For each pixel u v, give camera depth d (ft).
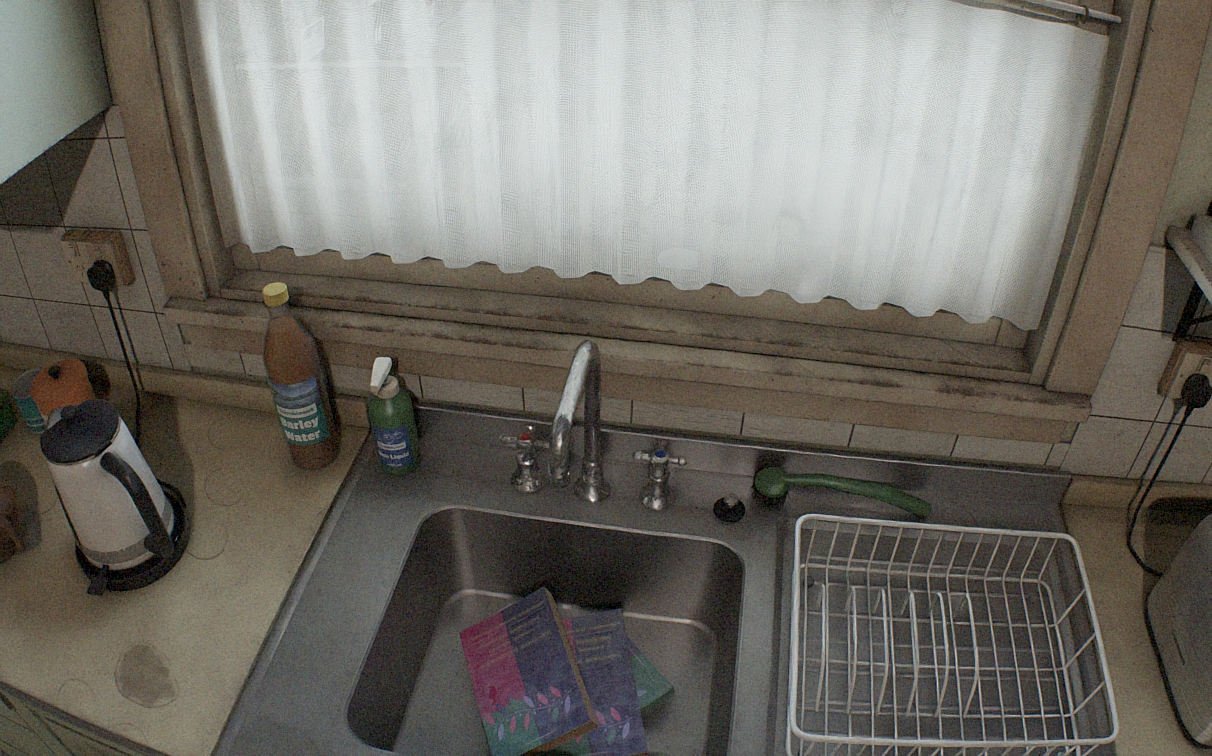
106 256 3.726
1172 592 2.958
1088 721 2.801
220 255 3.844
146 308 4.020
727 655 3.463
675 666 3.760
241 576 3.385
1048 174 2.987
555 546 3.827
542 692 3.334
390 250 3.698
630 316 3.698
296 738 2.795
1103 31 2.656
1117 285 3.042
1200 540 2.829
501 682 3.444
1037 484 3.725
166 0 3.031
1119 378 3.342
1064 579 3.401
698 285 3.530
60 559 3.348
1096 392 3.407
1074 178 2.934
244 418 4.203
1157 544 3.516
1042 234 3.109
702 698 3.619
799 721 2.945
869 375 3.490
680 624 3.953
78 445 2.948
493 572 3.997
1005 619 3.264
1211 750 2.577
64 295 4.078
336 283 3.888
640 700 3.462
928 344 3.573
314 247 3.866
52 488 3.704
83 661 2.928
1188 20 2.353
